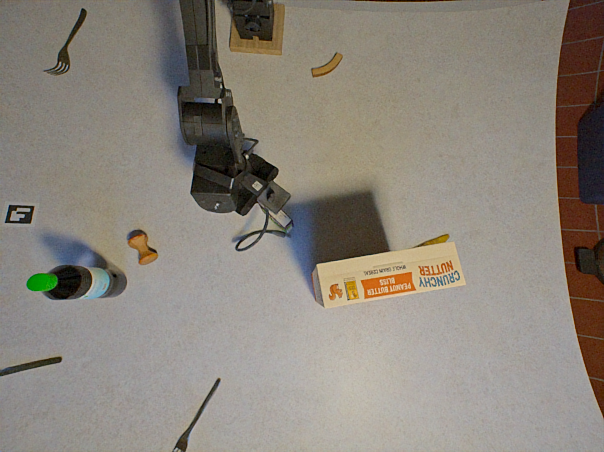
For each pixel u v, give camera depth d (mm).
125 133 817
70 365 716
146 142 813
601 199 1479
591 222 1539
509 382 716
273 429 694
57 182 791
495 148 817
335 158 810
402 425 698
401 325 735
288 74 852
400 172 804
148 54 858
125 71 848
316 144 817
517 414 706
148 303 740
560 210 1549
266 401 703
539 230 779
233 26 856
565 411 710
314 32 876
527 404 710
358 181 799
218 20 879
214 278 751
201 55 407
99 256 759
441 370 718
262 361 718
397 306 743
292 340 727
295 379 712
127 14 876
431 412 703
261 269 756
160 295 743
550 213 787
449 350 726
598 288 1485
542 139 822
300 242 769
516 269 761
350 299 447
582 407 713
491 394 711
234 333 729
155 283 748
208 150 493
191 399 703
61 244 764
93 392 706
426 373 717
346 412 701
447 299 747
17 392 709
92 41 860
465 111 836
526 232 778
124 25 870
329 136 821
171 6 883
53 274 564
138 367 715
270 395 706
